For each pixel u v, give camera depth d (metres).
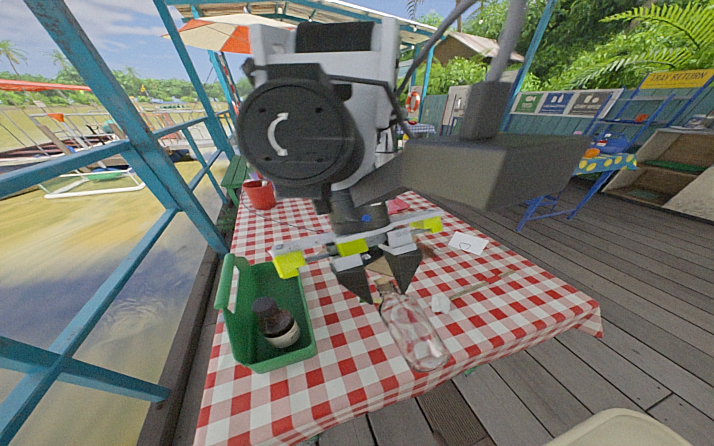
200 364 0.950
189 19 4.163
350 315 0.418
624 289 1.308
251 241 0.640
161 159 1.086
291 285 0.481
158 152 1.064
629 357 0.965
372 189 0.133
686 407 0.807
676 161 2.287
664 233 1.841
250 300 0.400
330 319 0.411
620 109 2.584
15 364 0.464
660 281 1.363
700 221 2.000
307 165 0.102
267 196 0.791
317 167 0.102
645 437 0.261
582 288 1.315
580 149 0.067
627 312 1.166
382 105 0.124
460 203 0.070
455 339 0.375
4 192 0.515
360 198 0.155
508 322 0.403
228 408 0.293
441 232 0.676
